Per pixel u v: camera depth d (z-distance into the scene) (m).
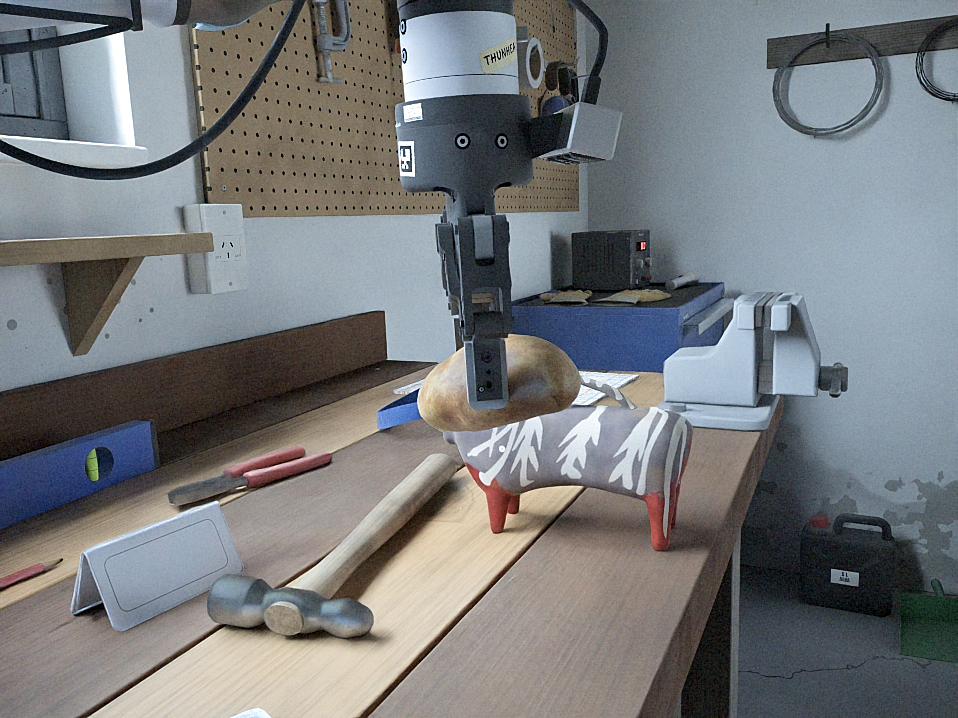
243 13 0.451
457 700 0.408
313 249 1.275
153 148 0.979
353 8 1.311
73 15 0.387
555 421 0.596
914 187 2.164
